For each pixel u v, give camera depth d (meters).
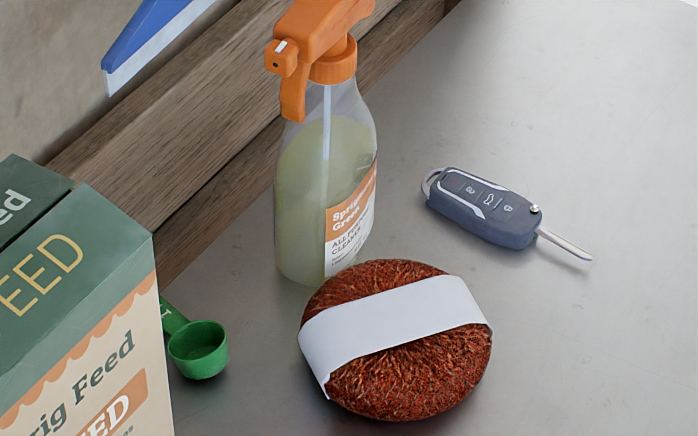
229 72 0.961
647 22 1.138
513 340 0.922
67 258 0.614
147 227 0.963
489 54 1.106
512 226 0.965
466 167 1.024
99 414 0.665
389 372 0.859
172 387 0.889
